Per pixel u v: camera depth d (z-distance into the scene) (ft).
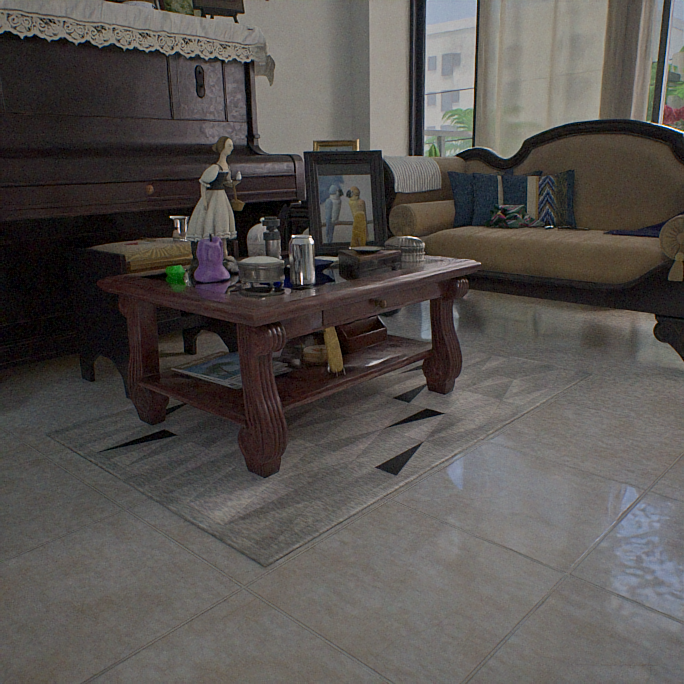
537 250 8.749
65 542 4.438
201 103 8.942
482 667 3.275
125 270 6.684
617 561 4.109
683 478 5.146
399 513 4.718
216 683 3.208
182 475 5.326
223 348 9.025
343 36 12.232
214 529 4.530
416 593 3.844
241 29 9.006
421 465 5.417
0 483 5.287
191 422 6.417
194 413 6.647
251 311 4.678
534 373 7.670
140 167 7.331
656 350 8.532
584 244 8.407
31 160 6.529
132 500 4.977
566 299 8.446
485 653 3.367
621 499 4.849
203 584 3.965
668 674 3.208
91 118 7.848
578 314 10.564
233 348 8.070
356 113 12.648
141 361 6.207
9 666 3.345
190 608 3.753
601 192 9.852
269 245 6.448
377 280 5.691
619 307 8.001
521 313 10.709
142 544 4.396
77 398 7.191
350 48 12.416
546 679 3.192
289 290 6.760
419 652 3.383
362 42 12.202
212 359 6.600
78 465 5.578
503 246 9.089
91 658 3.387
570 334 9.383
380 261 6.322
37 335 7.742
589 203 9.992
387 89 12.671
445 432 6.062
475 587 3.887
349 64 12.468
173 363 8.389
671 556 4.150
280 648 3.430
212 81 9.011
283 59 11.290
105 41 7.839
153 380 6.147
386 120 12.802
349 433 6.083
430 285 6.402
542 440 5.887
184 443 5.937
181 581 3.998
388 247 6.773
